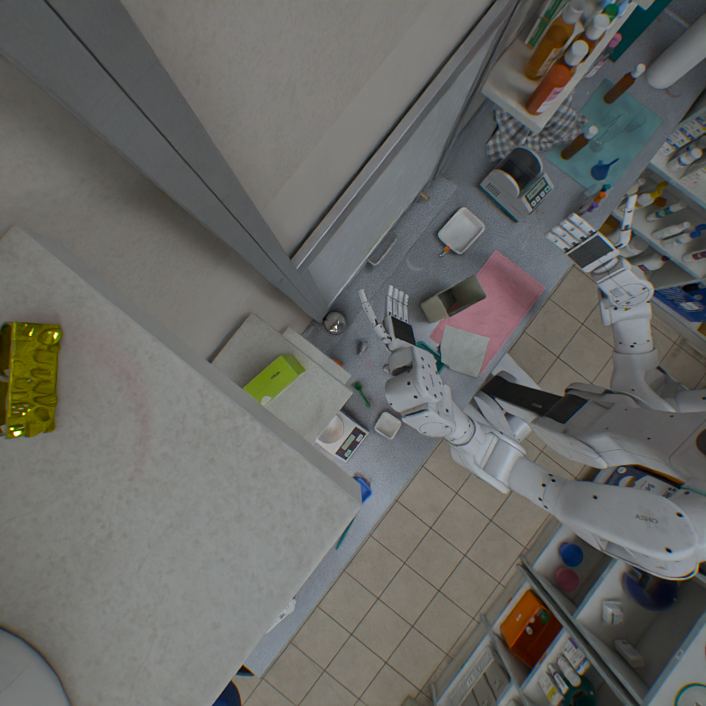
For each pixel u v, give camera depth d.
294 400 0.375
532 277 0.997
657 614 1.394
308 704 1.796
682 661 1.060
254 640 0.104
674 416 0.597
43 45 0.076
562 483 0.585
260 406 0.121
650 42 1.032
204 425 0.107
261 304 0.431
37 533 0.105
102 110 0.095
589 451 0.727
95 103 0.092
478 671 1.643
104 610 0.104
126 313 0.110
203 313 0.303
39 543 0.105
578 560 1.690
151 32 0.118
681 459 0.519
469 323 0.989
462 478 1.853
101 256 0.164
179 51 0.131
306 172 0.293
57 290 0.109
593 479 1.852
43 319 0.108
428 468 1.855
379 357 0.986
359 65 0.251
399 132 0.392
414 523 1.841
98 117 0.095
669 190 1.485
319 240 0.386
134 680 0.103
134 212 0.164
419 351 0.542
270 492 0.106
